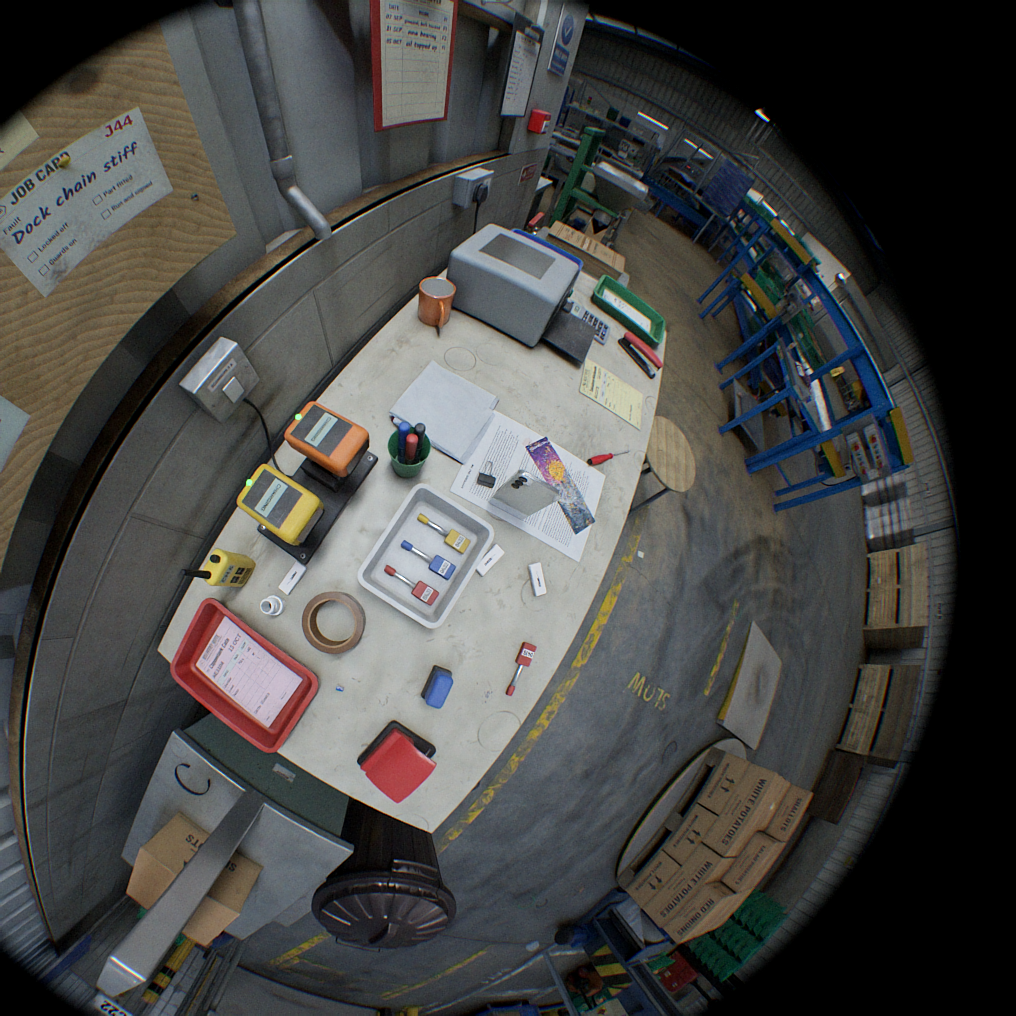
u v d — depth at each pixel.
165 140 0.071
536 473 0.593
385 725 0.522
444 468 0.596
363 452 0.446
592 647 1.395
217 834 0.401
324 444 0.416
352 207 0.358
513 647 0.543
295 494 0.405
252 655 0.534
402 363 0.635
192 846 0.468
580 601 0.555
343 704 0.528
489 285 0.535
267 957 0.927
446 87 0.150
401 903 0.575
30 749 0.228
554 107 0.294
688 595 1.427
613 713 1.332
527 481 0.432
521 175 0.583
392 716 0.525
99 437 0.288
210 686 0.524
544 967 0.840
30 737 0.231
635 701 1.337
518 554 0.570
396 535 0.571
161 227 0.148
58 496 0.282
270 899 0.505
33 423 0.155
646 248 2.055
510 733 0.516
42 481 0.248
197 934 0.297
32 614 0.253
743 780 0.749
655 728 1.300
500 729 0.518
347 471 0.436
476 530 0.558
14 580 0.225
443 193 0.443
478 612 0.554
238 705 0.522
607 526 0.578
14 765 0.200
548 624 0.549
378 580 0.561
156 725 0.700
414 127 0.272
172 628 0.547
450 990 0.819
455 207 0.519
